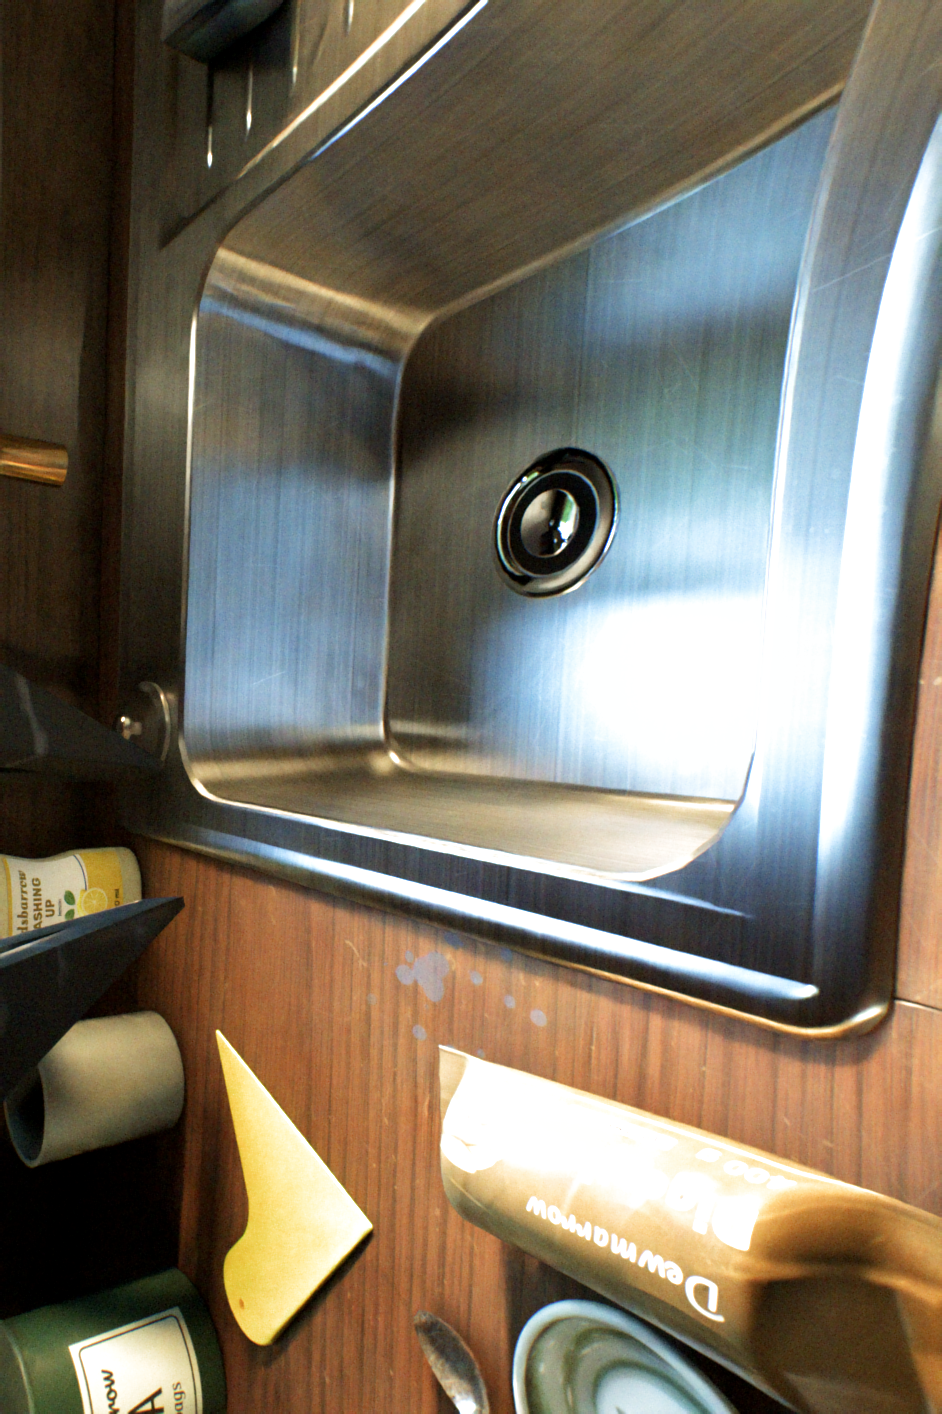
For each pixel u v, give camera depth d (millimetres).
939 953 242
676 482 474
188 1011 584
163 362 610
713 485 457
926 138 253
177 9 539
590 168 465
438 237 533
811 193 427
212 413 586
